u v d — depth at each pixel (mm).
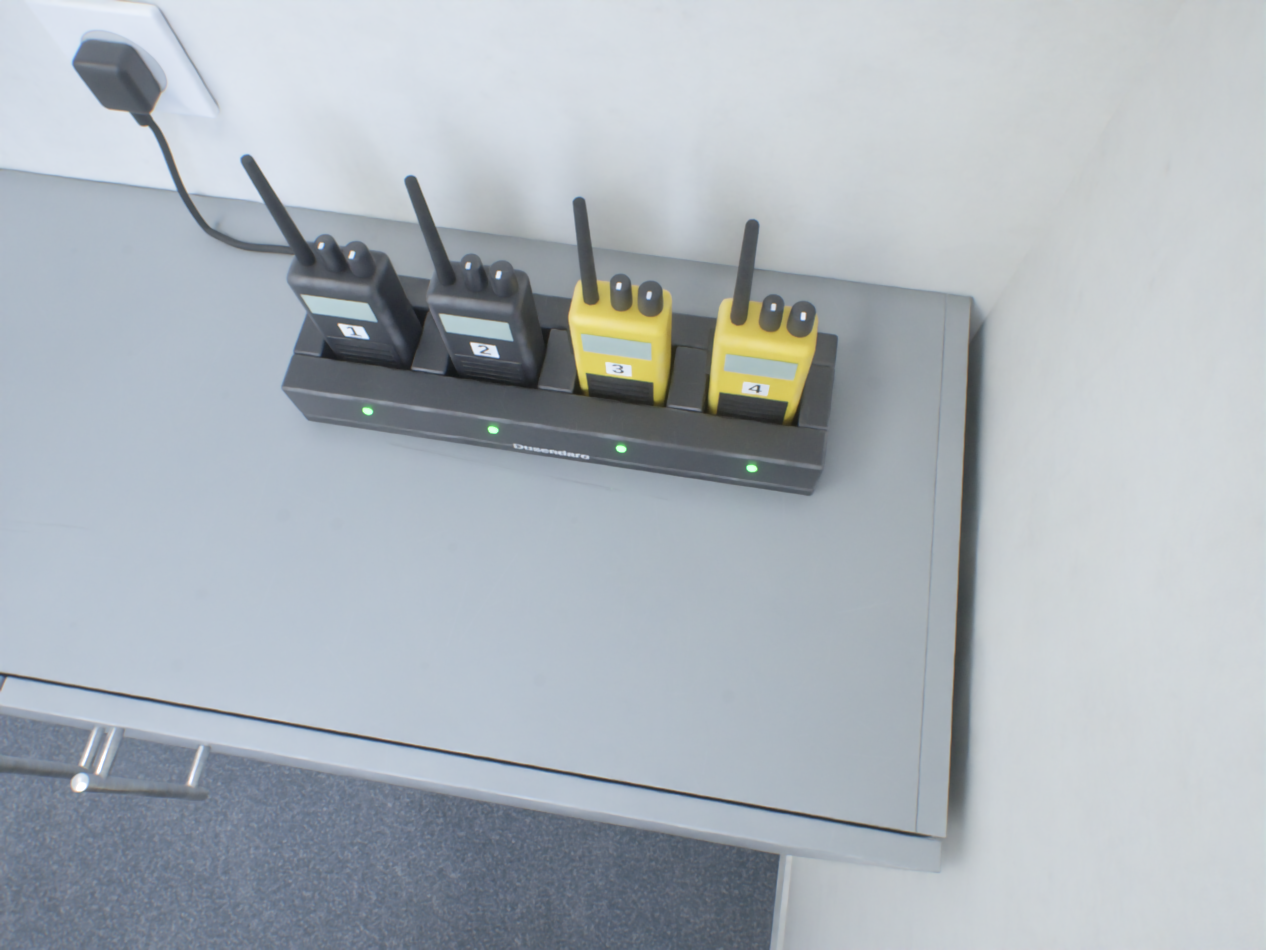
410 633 579
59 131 666
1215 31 393
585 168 607
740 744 551
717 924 1294
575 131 576
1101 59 464
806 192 593
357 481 618
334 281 526
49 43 582
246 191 696
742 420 575
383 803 1360
